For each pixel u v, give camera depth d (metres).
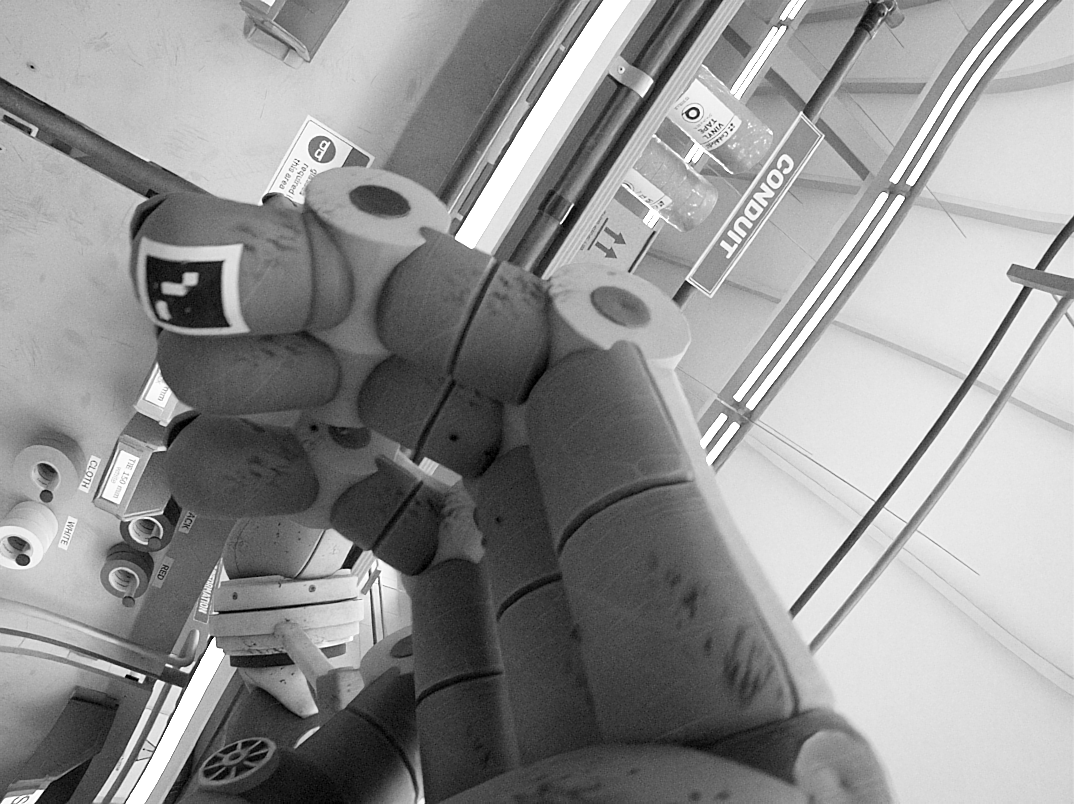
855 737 0.060
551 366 0.101
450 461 0.132
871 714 4.242
